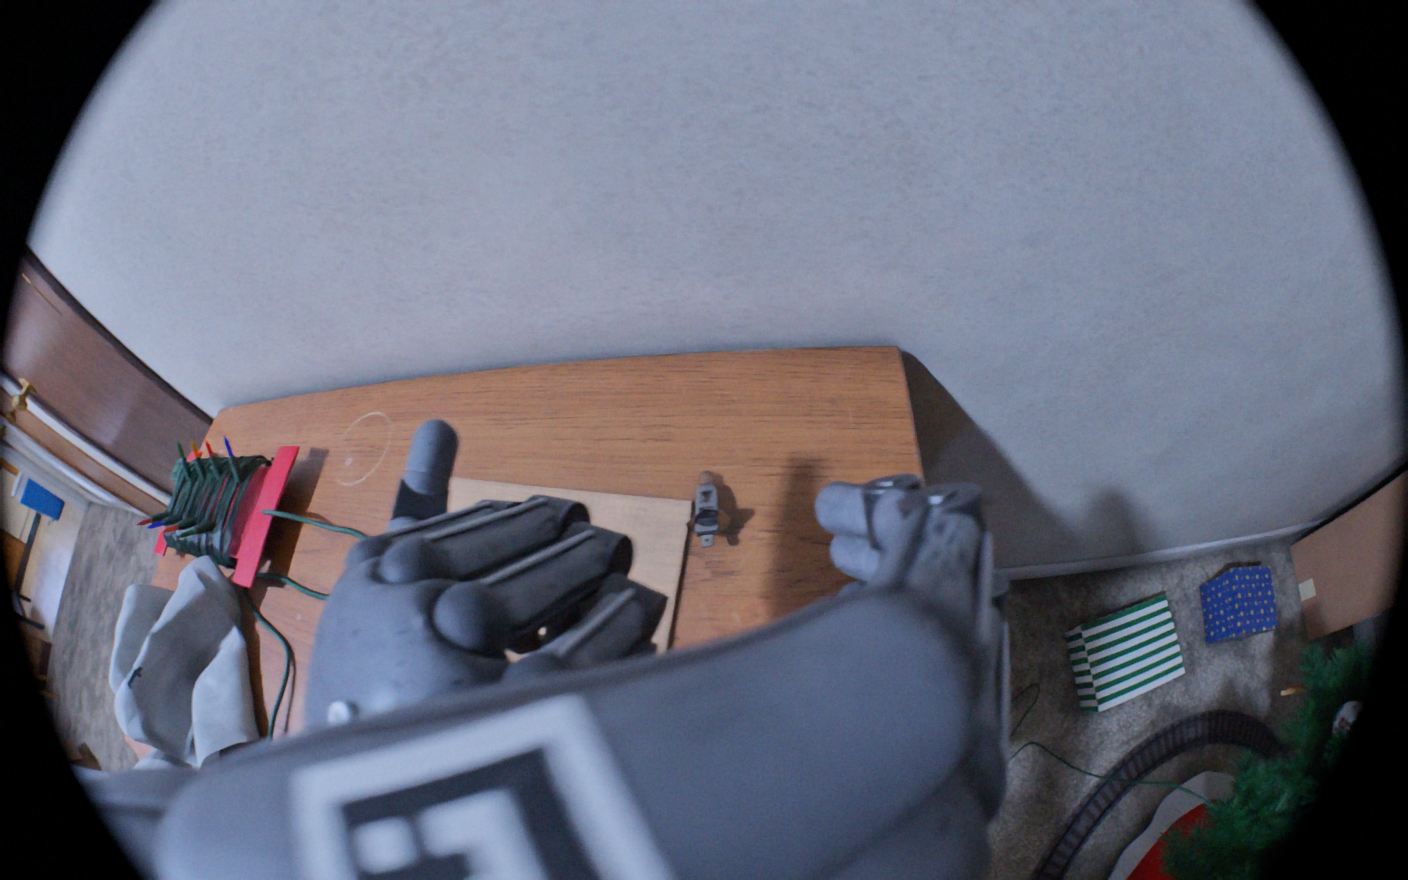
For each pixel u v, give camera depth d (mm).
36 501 1564
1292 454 387
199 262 251
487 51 165
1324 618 522
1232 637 616
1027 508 569
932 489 74
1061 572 829
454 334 343
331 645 80
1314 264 164
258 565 285
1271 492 496
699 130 205
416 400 367
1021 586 856
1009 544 698
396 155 208
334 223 243
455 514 128
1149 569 799
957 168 205
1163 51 114
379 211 240
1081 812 595
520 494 301
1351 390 249
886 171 215
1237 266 199
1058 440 419
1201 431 374
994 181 207
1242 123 121
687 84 184
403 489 131
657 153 217
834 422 295
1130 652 677
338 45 145
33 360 332
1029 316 286
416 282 295
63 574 1458
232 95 148
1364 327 177
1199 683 643
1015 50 144
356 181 219
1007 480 501
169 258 239
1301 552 644
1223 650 655
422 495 134
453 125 197
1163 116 142
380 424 362
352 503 326
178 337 330
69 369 367
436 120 193
